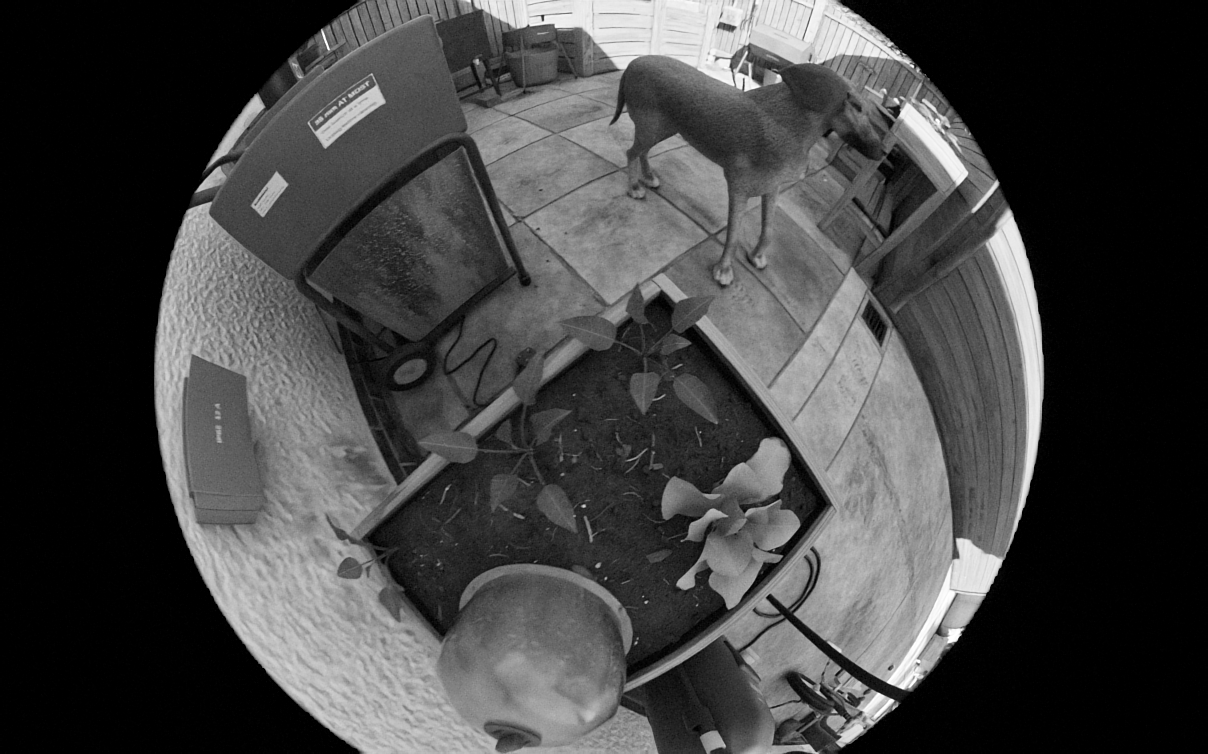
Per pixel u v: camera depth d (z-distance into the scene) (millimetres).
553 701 200
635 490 293
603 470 298
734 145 415
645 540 280
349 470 373
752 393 294
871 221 627
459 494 283
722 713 156
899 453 627
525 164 914
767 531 218
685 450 305
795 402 684
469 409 681
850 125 194
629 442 303
